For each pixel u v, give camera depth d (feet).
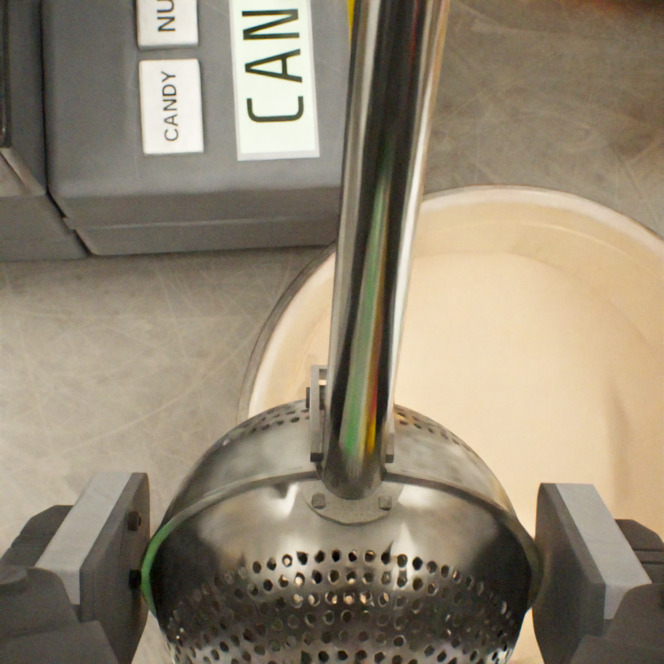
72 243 1.277
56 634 0.344
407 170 0.348
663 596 0.405
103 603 0.457
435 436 0.507
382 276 0.378
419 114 0.335
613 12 1.423
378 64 0.321
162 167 1.090
